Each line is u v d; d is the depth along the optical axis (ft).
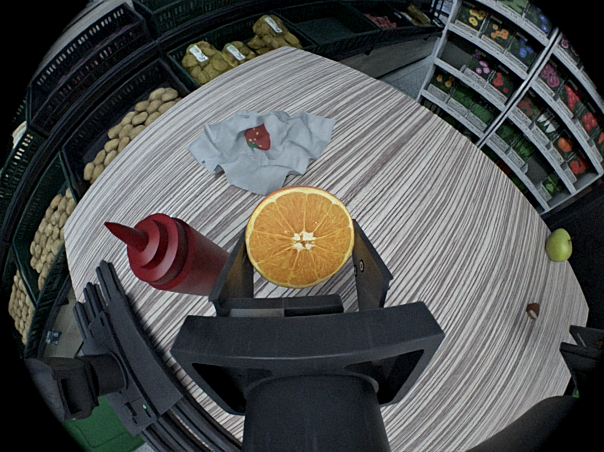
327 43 2.589
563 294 0.773
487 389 0.642
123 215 0.997
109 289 0.740
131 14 1.051
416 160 1.117
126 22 1.243
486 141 1.698
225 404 0.245
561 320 0.702
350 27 3.304
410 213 0.996
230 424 0.635
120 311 0.689
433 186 1.056
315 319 0.231
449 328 0.793
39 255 1.244
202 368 0.211
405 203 1.015
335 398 0.172
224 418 0.645
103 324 0.635
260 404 0.176
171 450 0.489
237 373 0.269
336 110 1.256
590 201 0.706
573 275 0.813
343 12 3.020
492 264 0.894
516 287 0.837
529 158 1.432
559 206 1.552
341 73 1.449
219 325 0.219
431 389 0.689
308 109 1.258
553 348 0.638
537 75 0.755
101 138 1.929
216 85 1.423
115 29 1.185
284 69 1.475
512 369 0.658
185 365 0.191
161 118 1.307
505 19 0.607
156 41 1.491
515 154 1.568
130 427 0.452
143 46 1.426
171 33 1.564
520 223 0.983
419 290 0.863
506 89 1.170
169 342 0.764
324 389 0.181
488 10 0.664
